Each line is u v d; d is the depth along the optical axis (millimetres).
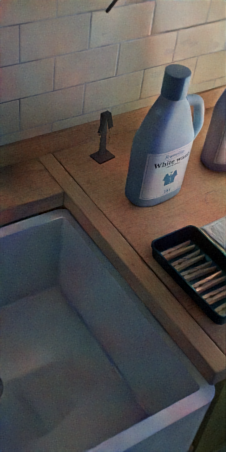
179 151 1162
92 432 1150
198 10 1300
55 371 1234
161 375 1099
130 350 1177
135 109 1391
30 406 1175
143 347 1126
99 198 1238
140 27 1242
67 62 1198
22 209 1210
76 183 1264
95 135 1363
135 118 1398
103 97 1312
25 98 1200
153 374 1124
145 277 1097
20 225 1217
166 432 959
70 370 1240
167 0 1236
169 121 1107
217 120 1265
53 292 1380
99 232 1168
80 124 1328
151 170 1160
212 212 1243
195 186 1297
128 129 1410
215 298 1060
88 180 1275
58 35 1147
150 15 1237
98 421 1167
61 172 1284
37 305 1349
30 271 1307
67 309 1349
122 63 1278
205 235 1141
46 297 1367
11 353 1254
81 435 1144
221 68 1461
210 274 1117
